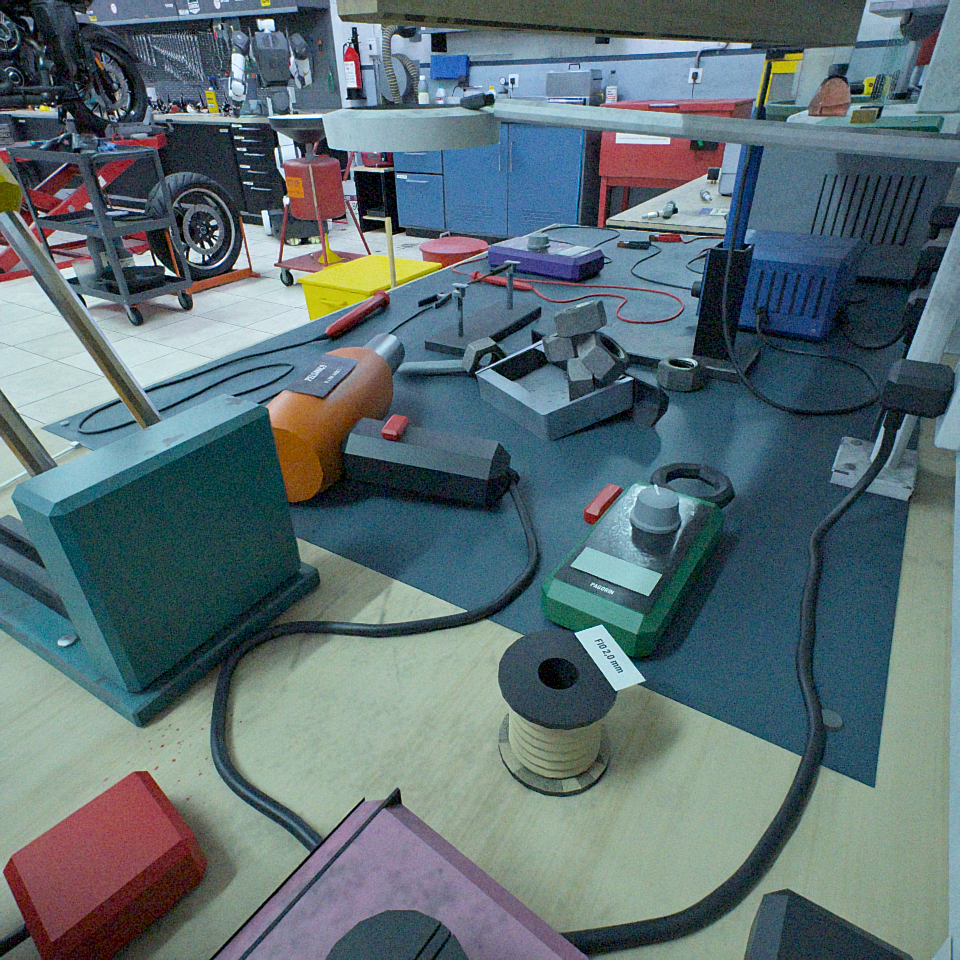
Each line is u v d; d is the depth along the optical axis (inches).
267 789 10.90
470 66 203.31
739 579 15.04
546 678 11.00
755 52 163.76
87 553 10.36
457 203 201.06
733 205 22.83
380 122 17.16
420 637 13.74
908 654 13.08
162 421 12.17
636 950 8.82
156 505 11.17
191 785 11.01
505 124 181.71
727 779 10.87
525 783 10.74
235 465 12.39
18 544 15.46
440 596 14.77
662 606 12.93
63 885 8.76
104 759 11.49
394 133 17.28
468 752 11.39
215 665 13.11
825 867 9.68
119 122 201.13
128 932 8.87
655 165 166.14
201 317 148.36
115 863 8.97
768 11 20.33
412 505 17.96
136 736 11.87
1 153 168.51
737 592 14.67
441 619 13.83
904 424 17.47
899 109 61.62
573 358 21.27
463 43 201.29
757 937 5.19
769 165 34.30
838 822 10.24
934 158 14.74
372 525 17.20
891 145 14.83
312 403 17.50
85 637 11.79
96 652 11.86
